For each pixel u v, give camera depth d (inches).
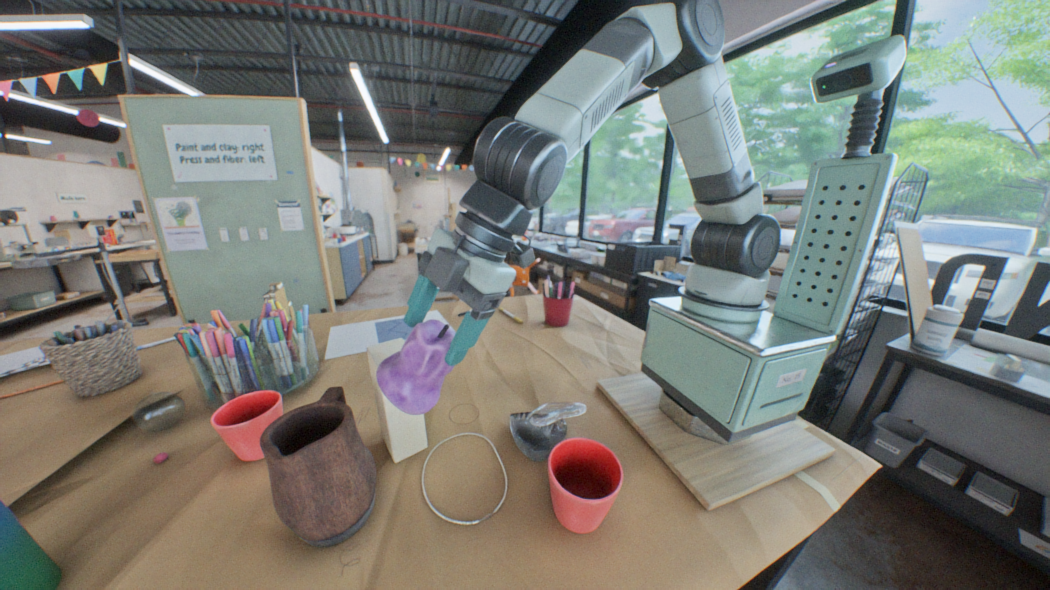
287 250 104.29
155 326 118.20
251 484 16.12
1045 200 334.69
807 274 17.91
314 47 151.41
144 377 25.96
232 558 12.10
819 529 41.78
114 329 23.44
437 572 12.48
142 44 124.86
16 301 107.94
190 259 93.52
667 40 11.43
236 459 17.78
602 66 10.26
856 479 16.75
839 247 15.99
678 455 18.72
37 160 123.88
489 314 11.91
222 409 17.75
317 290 112.28
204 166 87.09
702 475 17.06
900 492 46.22
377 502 15.80
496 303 12.17
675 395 21.75
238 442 16.73
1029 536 27.20
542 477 17.89
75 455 15.26
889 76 11.24
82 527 12.05
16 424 17.82
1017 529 28.33
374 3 118.92
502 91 220.95
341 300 153.98
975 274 129.32
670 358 21.79
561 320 42.12
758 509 15.15
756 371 15.31
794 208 63.01
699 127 14.81
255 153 91.39
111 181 170.24
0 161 106.59
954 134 399.38
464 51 164.00
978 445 40.06
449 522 14.90
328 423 15.23
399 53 164.18
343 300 156.11
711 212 18.46
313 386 26.59
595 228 496.05
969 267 131.78
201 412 21.87
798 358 15.97
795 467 17.14
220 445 18.77
